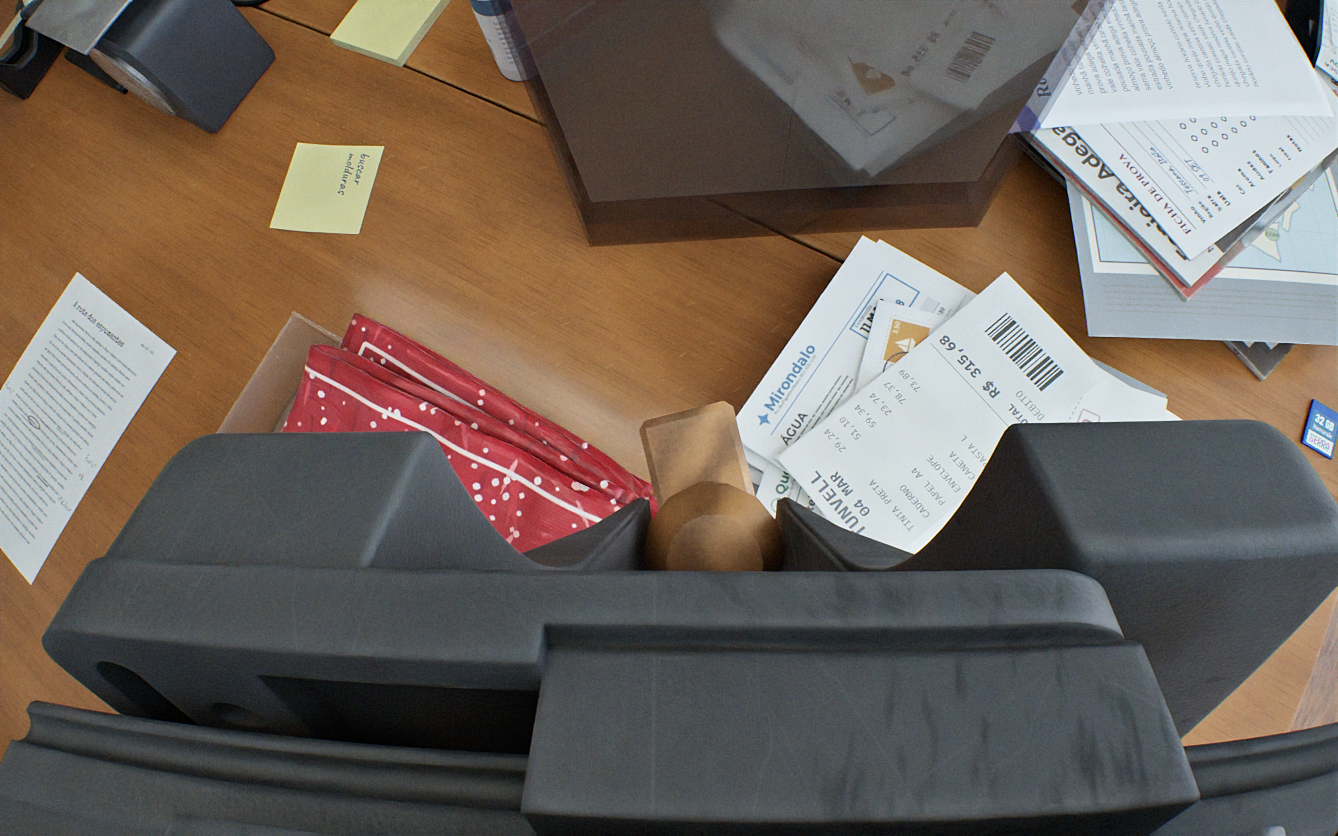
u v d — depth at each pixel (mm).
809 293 447
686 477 180
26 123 588
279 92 547
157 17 457
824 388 392
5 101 605
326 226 504
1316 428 383
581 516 337
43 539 468
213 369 486
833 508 371
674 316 454
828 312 404
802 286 449
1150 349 411
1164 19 422
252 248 508
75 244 536
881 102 349
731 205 470
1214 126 399
